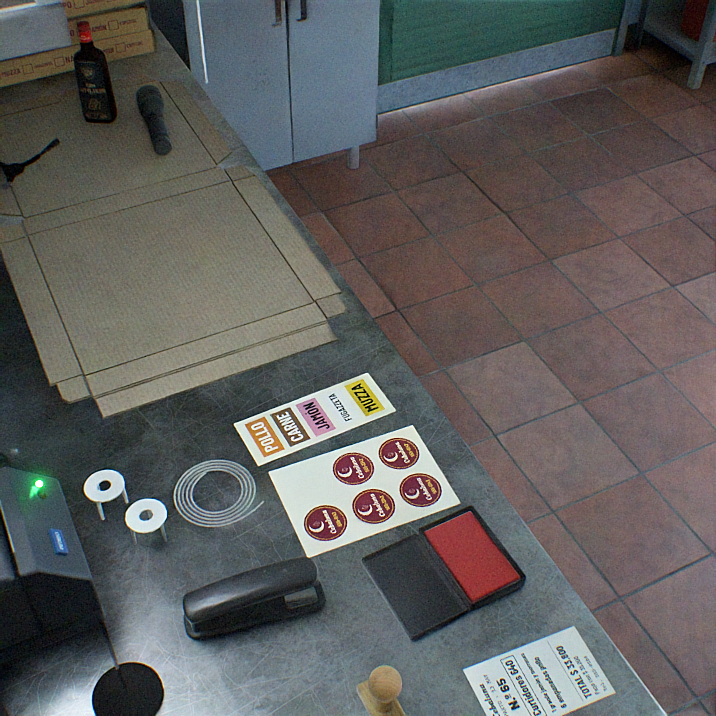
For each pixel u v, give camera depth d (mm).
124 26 1813
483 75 3500
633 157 3250
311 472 1159
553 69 3635
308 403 1236
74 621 986
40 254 1441
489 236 2941
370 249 2892
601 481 2286
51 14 929
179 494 1134
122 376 1265
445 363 2558
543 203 3062
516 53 3502
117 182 1572
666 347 2606
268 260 1435
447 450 1185
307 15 2685
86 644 999
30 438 1193
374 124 3039
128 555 1075
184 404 1235
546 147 3290
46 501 994
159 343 1309
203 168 1602
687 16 3573
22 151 1635
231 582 991
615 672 981
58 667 980
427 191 3103
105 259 1434
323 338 1318
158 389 1249
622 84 3592
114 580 1053
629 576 2103
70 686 966
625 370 2544
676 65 3698
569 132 3355
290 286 1394
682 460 2332
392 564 1066
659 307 2720
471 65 3446
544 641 1004
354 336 1326
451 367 2549
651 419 2424
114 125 1693
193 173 1592
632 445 2364
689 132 3364
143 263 1428
